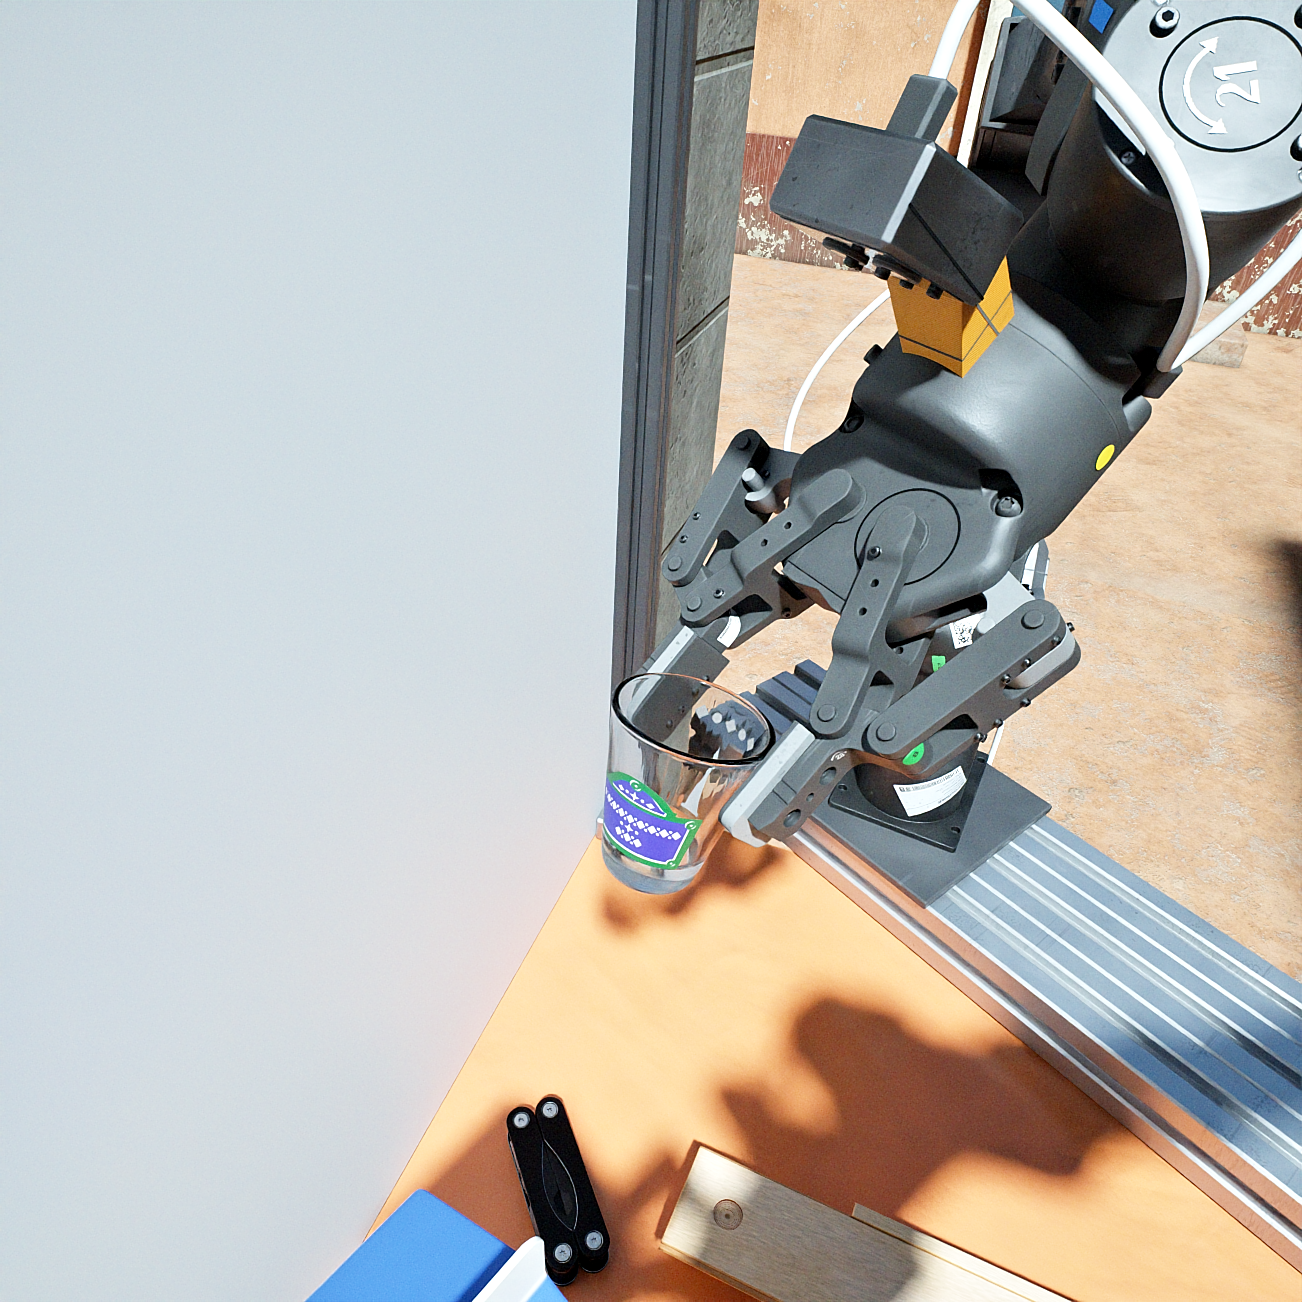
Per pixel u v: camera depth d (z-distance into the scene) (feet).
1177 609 8.467
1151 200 0.725
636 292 1.477
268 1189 1.127
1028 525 0.909
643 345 1.535
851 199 0.734
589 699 1.820
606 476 1.608
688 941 1.889
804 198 0.768
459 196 0.991
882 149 0.717
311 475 0.877
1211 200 0.713
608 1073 1.664
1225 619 8.378
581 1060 1.681
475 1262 0.686
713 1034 1.733
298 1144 1.169
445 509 1.124
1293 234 14.101
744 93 2.823
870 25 14.592
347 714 1.034
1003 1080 1.690
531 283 1.187
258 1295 1.168
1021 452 0.878
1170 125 0.720
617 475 1.658
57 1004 0.745
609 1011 1.759
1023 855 1.930
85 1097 0.799
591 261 1.338
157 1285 0.963
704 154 2.632
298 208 0.778
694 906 1.957
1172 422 11.861
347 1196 1.341
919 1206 1.515
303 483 0.869
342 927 1.139
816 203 0.759
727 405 11.589
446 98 0.929
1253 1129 1.525
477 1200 1.489
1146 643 8.025
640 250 1.441
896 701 0.885
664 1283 1.411
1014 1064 1.715
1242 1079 1.567
